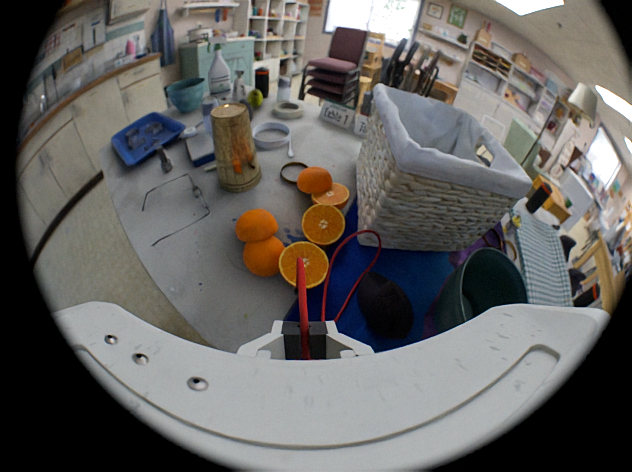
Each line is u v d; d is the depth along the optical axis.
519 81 2.180
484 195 0.203
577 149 1.649
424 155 0.173
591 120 0.458
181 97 0.507
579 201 1.134
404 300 0.184
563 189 1.423
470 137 0.358
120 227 0.740
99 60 0.663
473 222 0.248
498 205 0.217
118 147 0.329
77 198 0.621
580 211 1.103
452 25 2.327
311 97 2.868
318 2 3.048
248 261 0.240
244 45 2.028
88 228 0.568
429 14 2.408
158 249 0.220
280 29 2.692
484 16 1.916
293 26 2.942
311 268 0.242
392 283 0.195
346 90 1.711
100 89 0.652
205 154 0.384
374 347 0.182
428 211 0.233
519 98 2.210
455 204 0.220
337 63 1.537
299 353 0.066
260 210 0.287
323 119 0.661
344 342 0.062
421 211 0.232
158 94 1.280
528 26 1.182
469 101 2.677
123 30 0.763
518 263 0.292
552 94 1.713
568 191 1.338
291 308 0.216
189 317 0.163
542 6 0.554
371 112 0.394
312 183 0.354
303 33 3.324
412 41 2.850
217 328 0.166
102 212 0.729
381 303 0.196
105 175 0.277
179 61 1.703
